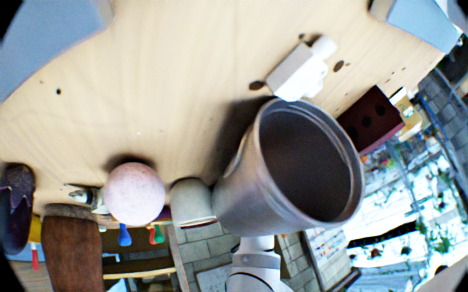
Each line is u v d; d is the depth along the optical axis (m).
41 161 0.089
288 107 0.136
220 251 1.530
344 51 0.097
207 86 0.099
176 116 0.113
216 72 0.091
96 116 0.085
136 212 0.111
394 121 0.128
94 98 0.074
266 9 0.064
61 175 0.119
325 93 0.138
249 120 0.144
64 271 0.118
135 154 0.136
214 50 0.079
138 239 0.747
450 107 1.067
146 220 0.122
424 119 1.563
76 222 0.178
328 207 0.131
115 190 0.106
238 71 0.095
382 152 6.994
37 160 0.086
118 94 0.080
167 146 0.141
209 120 0.128
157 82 0.084
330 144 0.148
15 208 0.059
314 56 0.079
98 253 0.193
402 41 0.091
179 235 1.464
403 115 0.944
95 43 0.050
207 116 0.123
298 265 1.725
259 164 0.086
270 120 0.146
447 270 0.059
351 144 0.129
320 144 0.158
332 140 0.145
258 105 0.129
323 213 0.130
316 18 0.072
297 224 0.092
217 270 1.395
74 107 0.071
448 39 0.065
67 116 0.073
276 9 0.065
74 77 0.057
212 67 0.088
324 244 1.879
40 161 0.089
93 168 0.131
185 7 0.055
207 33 0.069
